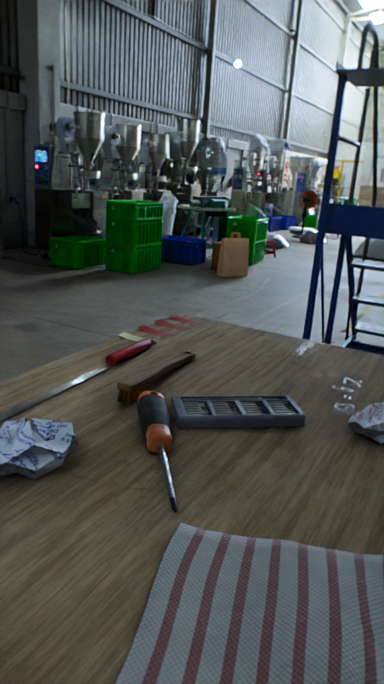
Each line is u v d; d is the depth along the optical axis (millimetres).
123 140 7548
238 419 609
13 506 446
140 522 437
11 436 484
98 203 6518
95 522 433
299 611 341
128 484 488
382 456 571
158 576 377
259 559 397
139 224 5871
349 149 19719
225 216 7186
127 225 5834
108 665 309
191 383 734
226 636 329
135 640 323
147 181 9155
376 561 399
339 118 2147
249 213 12113
